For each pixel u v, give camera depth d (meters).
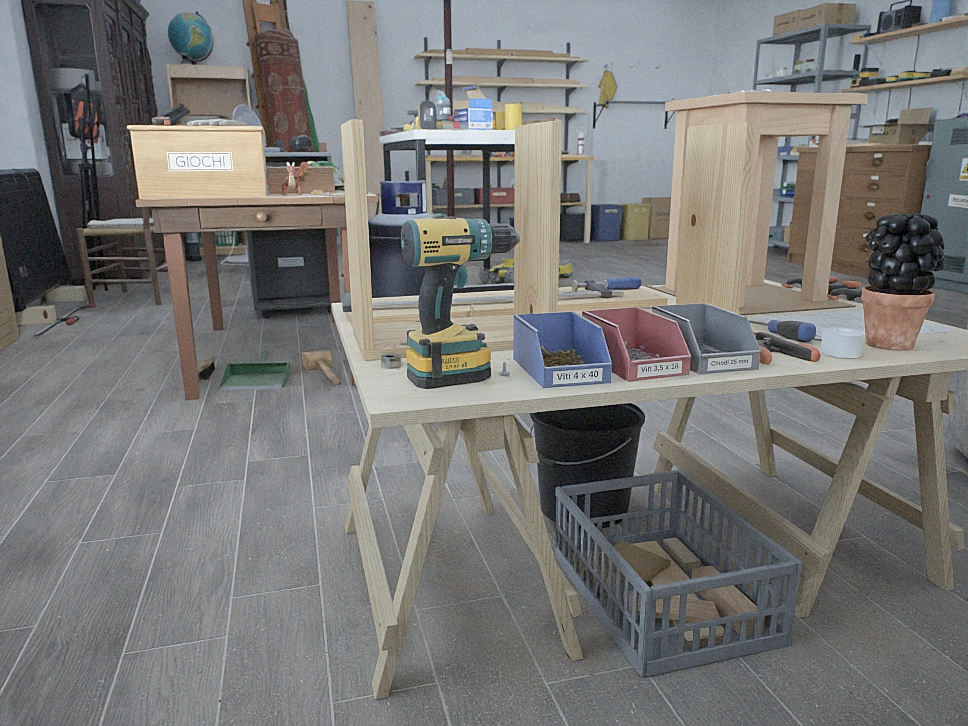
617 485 1.567
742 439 2.238
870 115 5.691
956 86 4.959
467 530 1.701
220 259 6.289
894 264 1.196
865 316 1.266
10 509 1.819
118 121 4.818
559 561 1.555
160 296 4.613
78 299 4.474
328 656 1.276
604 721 1.126
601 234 7.429
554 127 1.176
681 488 1.605
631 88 7.507
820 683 1.205
